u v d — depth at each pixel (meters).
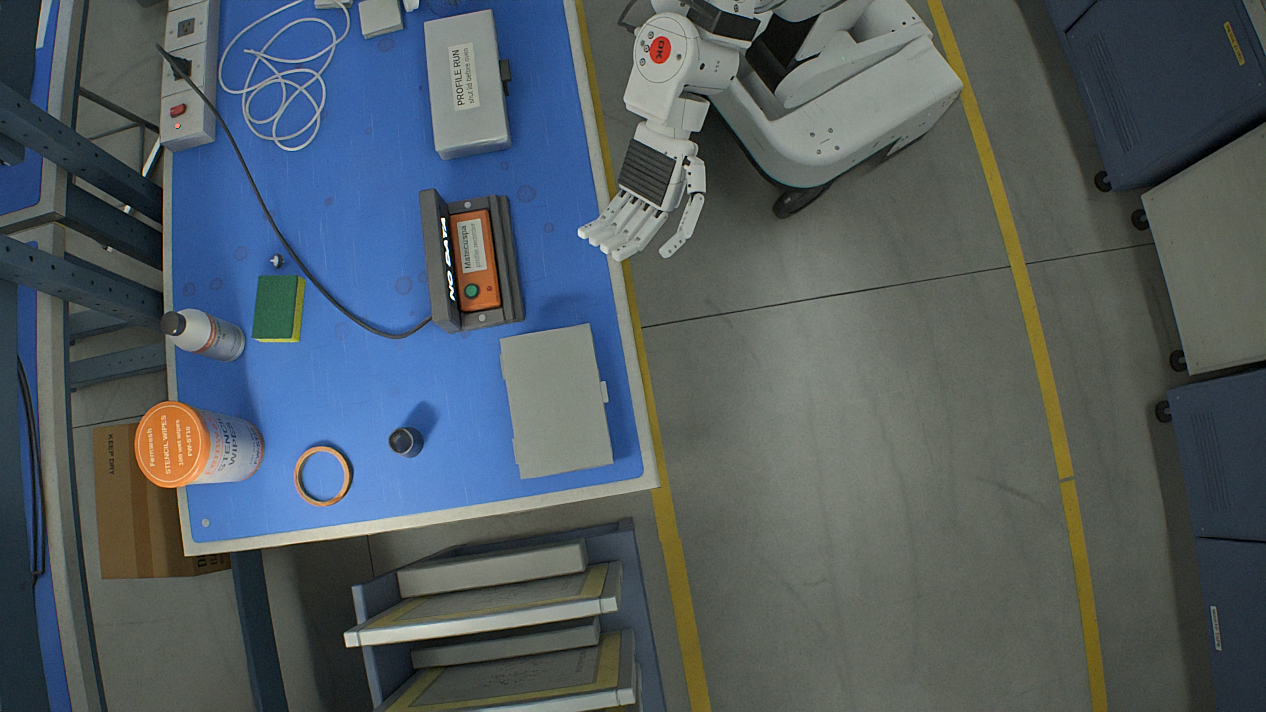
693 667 1.784
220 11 1.149
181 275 1.068
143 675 1.752
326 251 1.075
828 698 1.771
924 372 1.913
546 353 1.001
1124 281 1.963
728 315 1.935
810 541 1.839
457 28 1.091
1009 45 2.087
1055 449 1.879
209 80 1.095
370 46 1.134
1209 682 1.765
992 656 1.787
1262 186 1.435
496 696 1.040
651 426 1.884
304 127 1.109
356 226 1.081
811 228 1.977
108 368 1.771
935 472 1.869
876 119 1.627
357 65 1.128
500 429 1.033
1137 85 1.685
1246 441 1.505
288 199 1.089
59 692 0.929
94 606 1.781
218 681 1.757
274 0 1.151
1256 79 1.299
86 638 0.970
